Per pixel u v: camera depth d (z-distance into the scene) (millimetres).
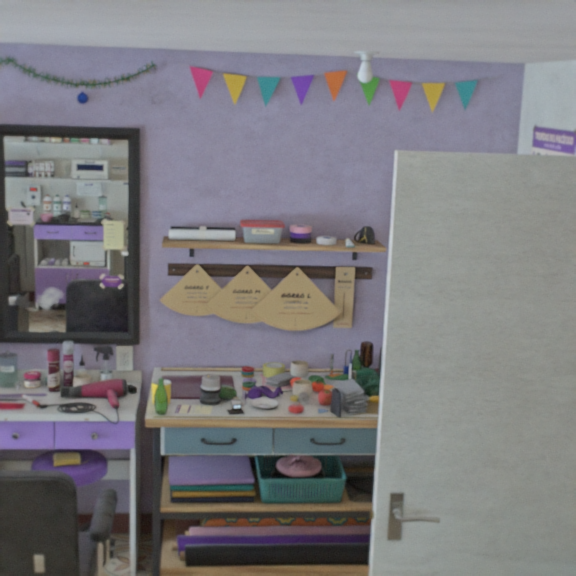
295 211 4399
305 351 4553
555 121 3964
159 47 4025
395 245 2524
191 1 1751
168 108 4245
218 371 4454
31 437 4070
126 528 4664
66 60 4161
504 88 4359
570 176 2525
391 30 2367
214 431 3835
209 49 4045
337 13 1903
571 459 2708
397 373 2604
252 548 4049
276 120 4299
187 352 4502
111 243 4337
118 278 4375
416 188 2495
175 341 4485
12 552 3024
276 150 4329
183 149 4291
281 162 4343
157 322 4457
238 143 4307
